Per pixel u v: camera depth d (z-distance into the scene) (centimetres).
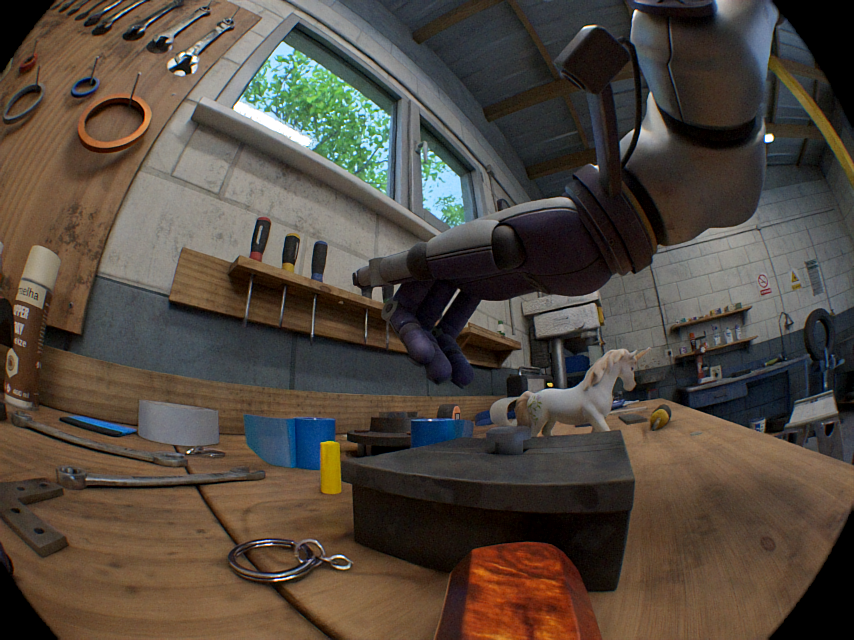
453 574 5.6
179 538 7.5
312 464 25.7
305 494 17.7
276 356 55.4
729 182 7.3
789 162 109.9
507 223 15.2
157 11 24.8
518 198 234.5
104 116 25.3
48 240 19.8
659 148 9.1
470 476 8.8
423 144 107.3
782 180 129.5
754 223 175.1
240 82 53.6
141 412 24.7
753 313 175.8
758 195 7.0
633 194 10.9
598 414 20.4
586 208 12.2
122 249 33.4
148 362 35.6
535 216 13.9
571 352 283.7
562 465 8.7
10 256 12.6
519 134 268.4
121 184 31.3
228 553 7.4
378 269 20.0
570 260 13.6
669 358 244.8
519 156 302.2
